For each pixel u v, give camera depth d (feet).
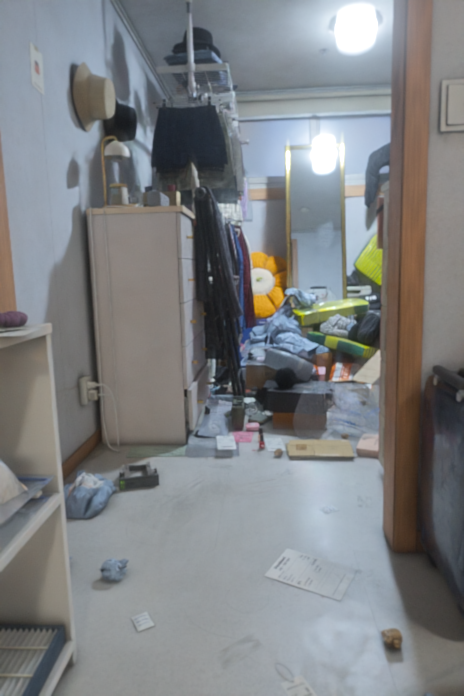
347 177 14.183
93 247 7.268
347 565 4.445
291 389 8.280
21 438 3.164
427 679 3.205
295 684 3.193
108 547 4.839
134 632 3.692
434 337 4.329
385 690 3.131
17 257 5.371
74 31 7.104
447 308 4.284
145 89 11.319
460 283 4.245
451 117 4.012
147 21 9.769
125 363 7.504
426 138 4.054
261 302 13.120
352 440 7.608
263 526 5.153
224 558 4.603
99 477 6.024
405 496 4.528
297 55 11.530
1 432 3.167
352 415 8.872
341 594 4.046
